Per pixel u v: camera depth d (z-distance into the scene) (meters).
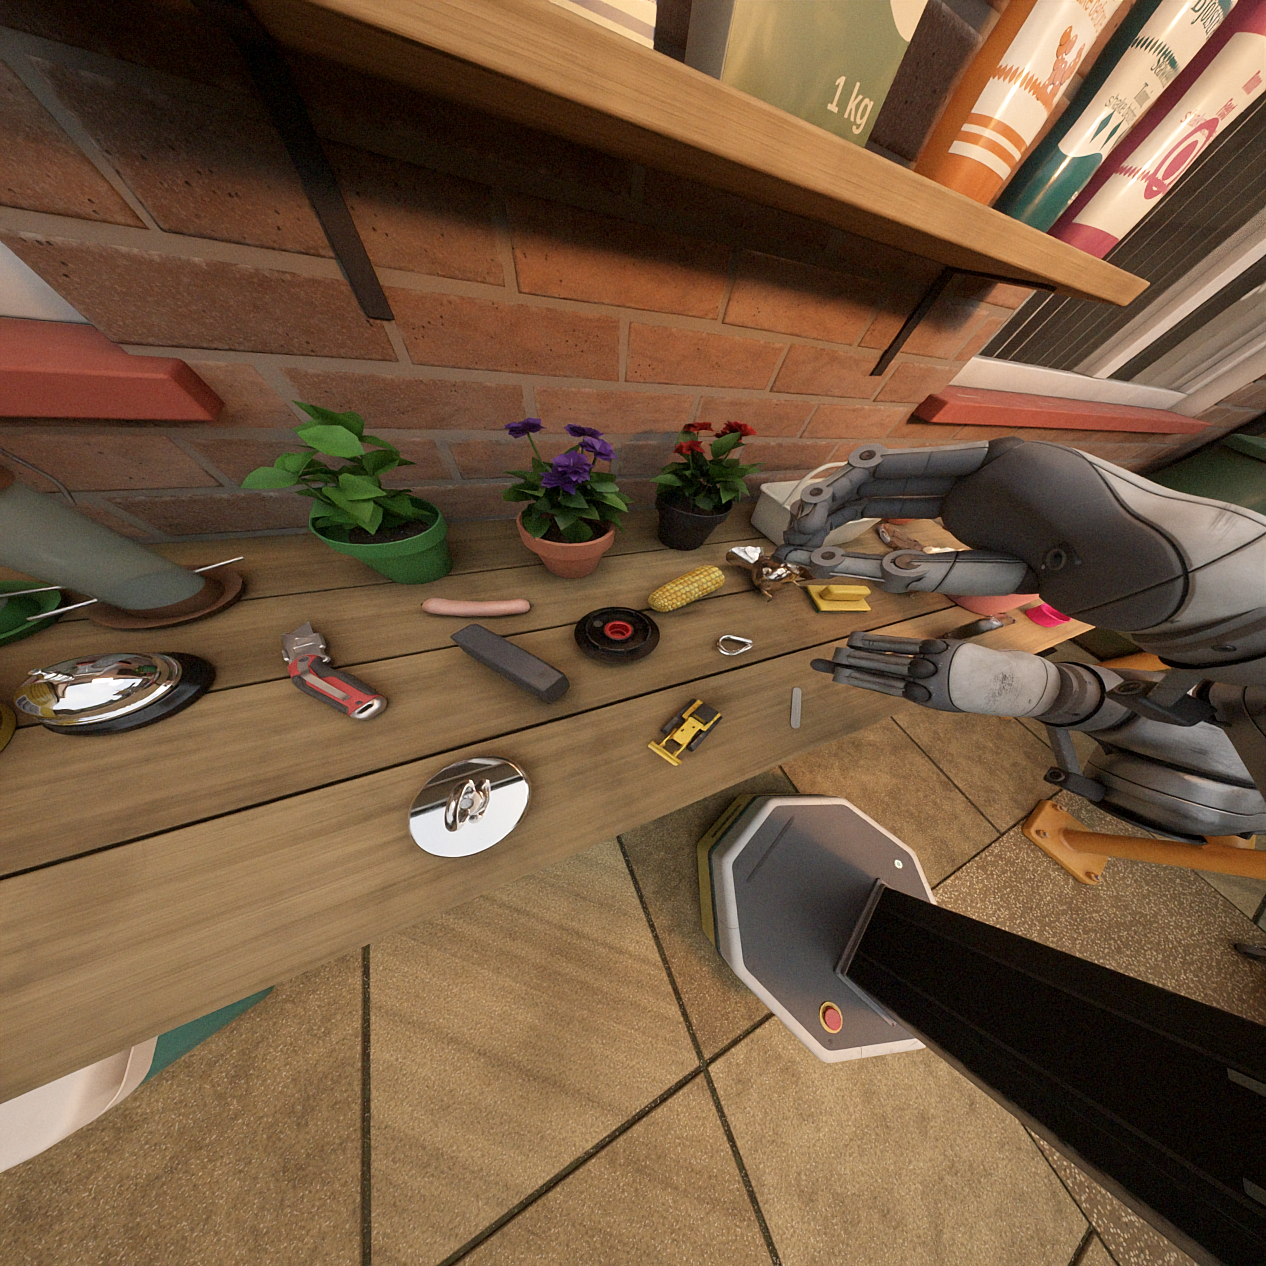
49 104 0.178
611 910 0.857
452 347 0.321
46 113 0.180
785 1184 0.642
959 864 1.065
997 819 1.181
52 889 0.210
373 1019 0.687
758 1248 0.596
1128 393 0.947
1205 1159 0.305
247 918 0.215
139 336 0.255
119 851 0.225
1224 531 0.095
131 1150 0.562
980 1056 0.451
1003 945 0.535
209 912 0.214
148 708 0.268
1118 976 0.429
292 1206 0.554
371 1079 0.642
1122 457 1.197
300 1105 0.613
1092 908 1.045
